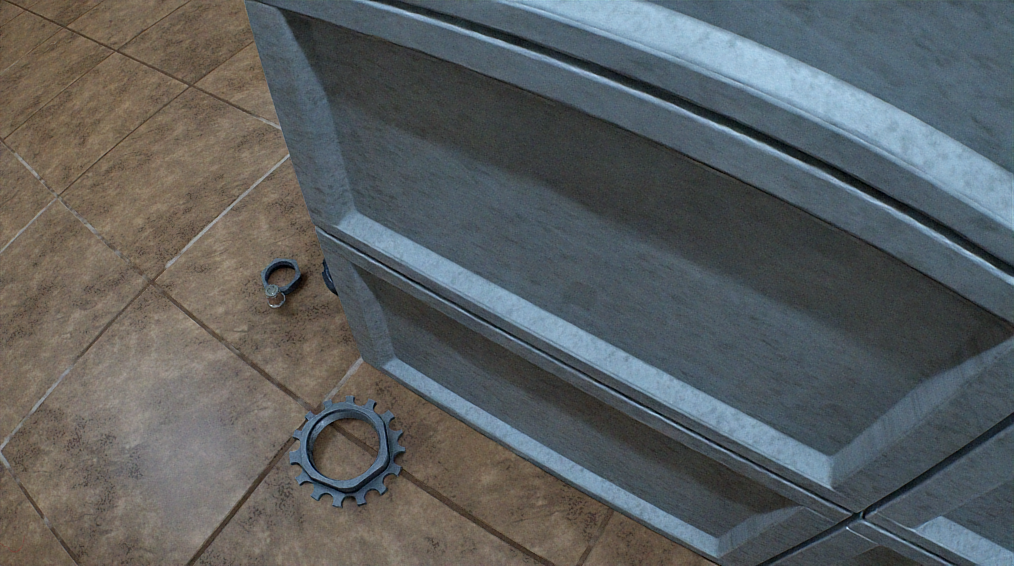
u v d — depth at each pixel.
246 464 0.629
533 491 0.617
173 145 0.948
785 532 0.431
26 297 0.758
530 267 0.398
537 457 0.618
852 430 0.323
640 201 0.300
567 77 0.251
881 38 0.173
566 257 0.369
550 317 0.425
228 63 1.090
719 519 0.516
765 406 0.358
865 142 0.191
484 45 0.264
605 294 0.373
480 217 0.390
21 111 1.049
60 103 1.052
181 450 0.634
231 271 0.788
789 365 0.319
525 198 0.351
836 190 0.212
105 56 1.149
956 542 0.314
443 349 0.582
